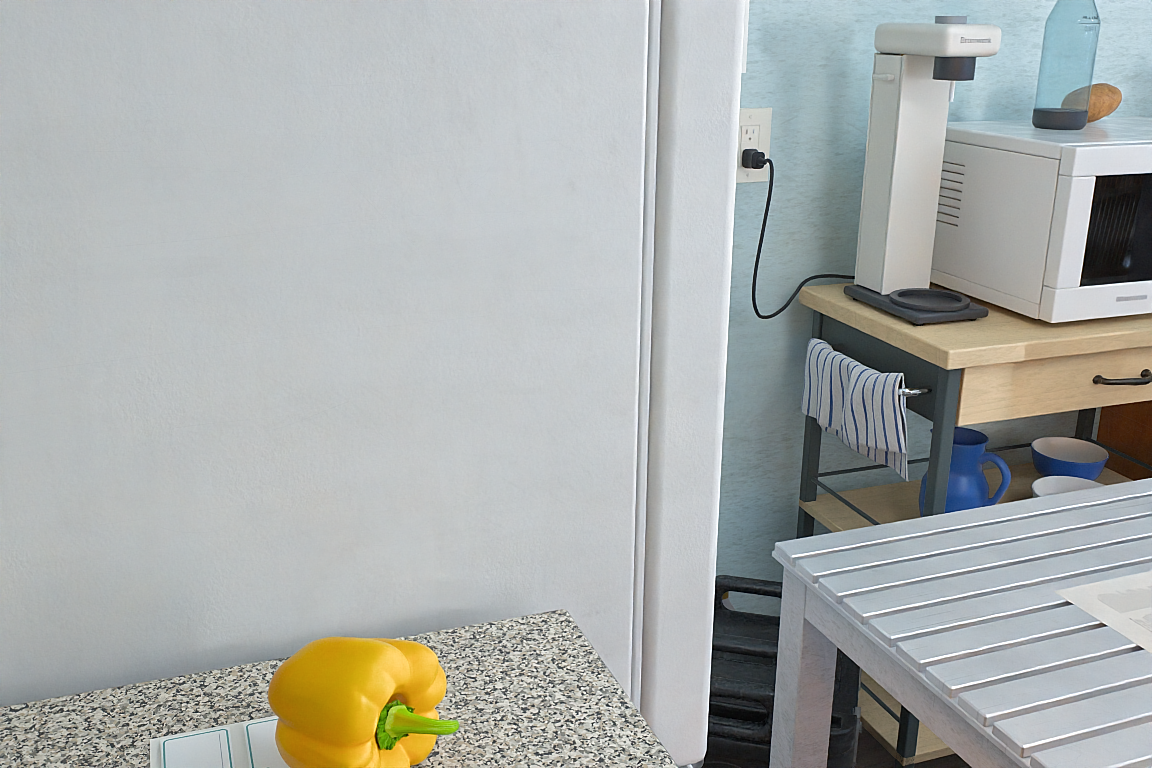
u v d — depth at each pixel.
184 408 0.738
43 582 0.741
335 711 0.602
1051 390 1.761
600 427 0.848
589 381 0.833
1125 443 2.347
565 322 0.813
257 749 0.679
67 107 0.663
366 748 0.609
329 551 0.803
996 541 1.287
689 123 0.799
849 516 2.058
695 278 0.838
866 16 1.941
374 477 0.798
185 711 0.719
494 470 0.828
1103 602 1.153
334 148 0.722
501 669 0.767
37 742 0.688
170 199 0.697
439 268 0.769
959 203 1.912
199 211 0.705
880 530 1.309
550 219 0.785
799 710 1.293
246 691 0.741
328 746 0.605
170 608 0.776
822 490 2.214
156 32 0.667
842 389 1.861
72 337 0.702
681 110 0.794
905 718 1.880
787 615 1.288
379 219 0.745
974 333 1.737
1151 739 0.938
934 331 1.746
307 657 0.634
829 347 1.915
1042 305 1.755
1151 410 2.276
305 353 0.755
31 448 0.713
